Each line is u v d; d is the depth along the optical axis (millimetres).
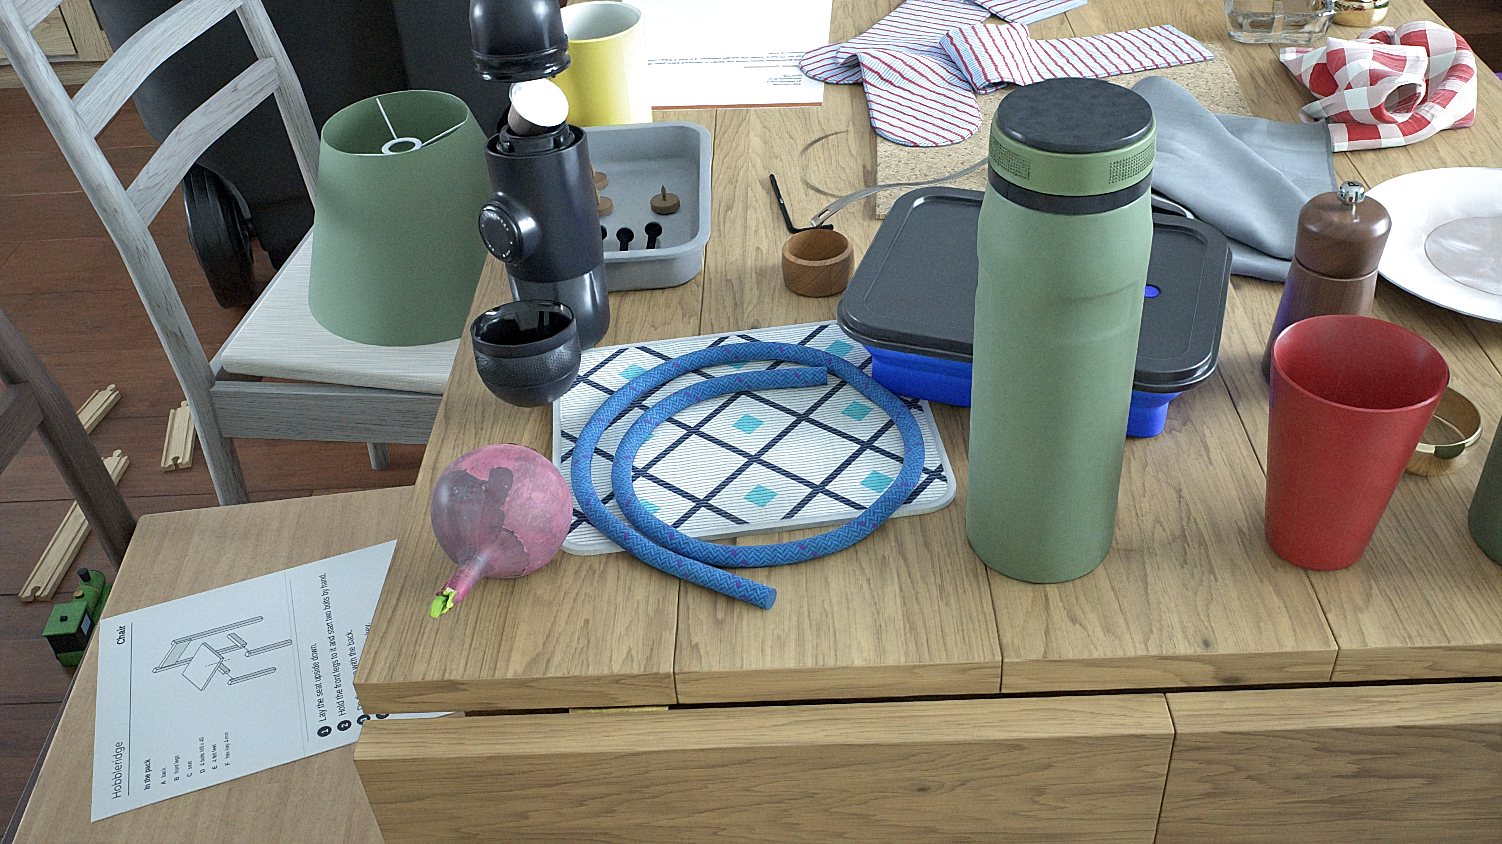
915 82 1151
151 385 2210
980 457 676
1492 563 692
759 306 920
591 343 876
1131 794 684
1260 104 1105
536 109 805
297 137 1666
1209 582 694
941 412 817
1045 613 685
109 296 2437
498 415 843
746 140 1113
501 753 670
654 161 1080
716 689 678
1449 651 655
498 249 832
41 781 999
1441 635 657
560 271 840
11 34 1215
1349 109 1017
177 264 2511
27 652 1755
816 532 742
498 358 791
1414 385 658
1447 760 665
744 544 738
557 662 680
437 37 2182
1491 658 658
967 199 890
